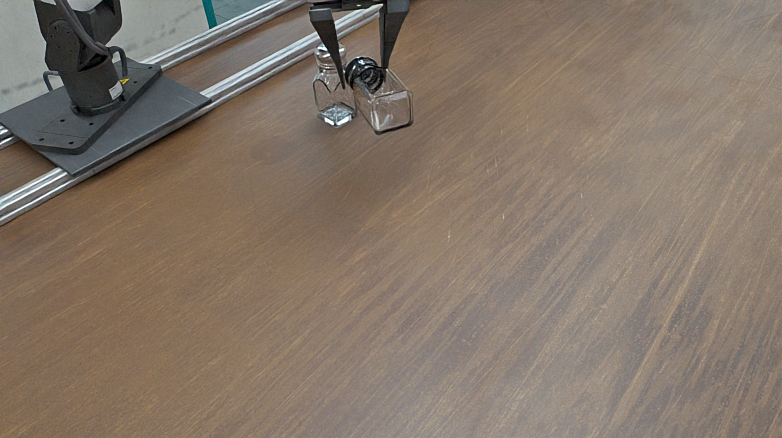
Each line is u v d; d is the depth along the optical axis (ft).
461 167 2.253
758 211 2.014
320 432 1.490
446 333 1.696
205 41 3.006
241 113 2.591
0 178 2.313
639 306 1.740
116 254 1.982
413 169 2.256
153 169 2.318
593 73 2.725
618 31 3.019
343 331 1.715
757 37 2.914
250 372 1.626
